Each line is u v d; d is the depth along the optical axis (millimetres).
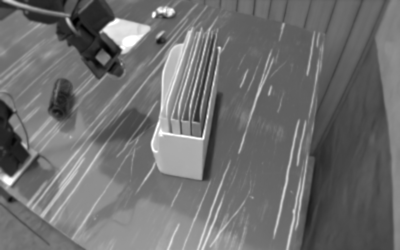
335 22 1162
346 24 1143
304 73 936
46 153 721
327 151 1486
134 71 953
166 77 710
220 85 897
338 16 1137
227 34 1108
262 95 863
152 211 612
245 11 1335
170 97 524
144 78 926
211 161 700
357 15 1093
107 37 612
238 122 788
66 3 492
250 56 1004
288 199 627
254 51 1026
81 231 580
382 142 770
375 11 1043
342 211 956
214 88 700
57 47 1073
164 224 592
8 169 643
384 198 656
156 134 664
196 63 658
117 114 815
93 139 752
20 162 688
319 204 1321
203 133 596
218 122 789
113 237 573
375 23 1080
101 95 872
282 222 591
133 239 571
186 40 707
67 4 490
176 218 601
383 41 977
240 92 874
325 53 1285
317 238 1169
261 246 558
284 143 736
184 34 1112
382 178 703
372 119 908
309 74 933
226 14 1224
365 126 965
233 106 832
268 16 1303
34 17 452
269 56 1004
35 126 787
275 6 1247
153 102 847
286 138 747
